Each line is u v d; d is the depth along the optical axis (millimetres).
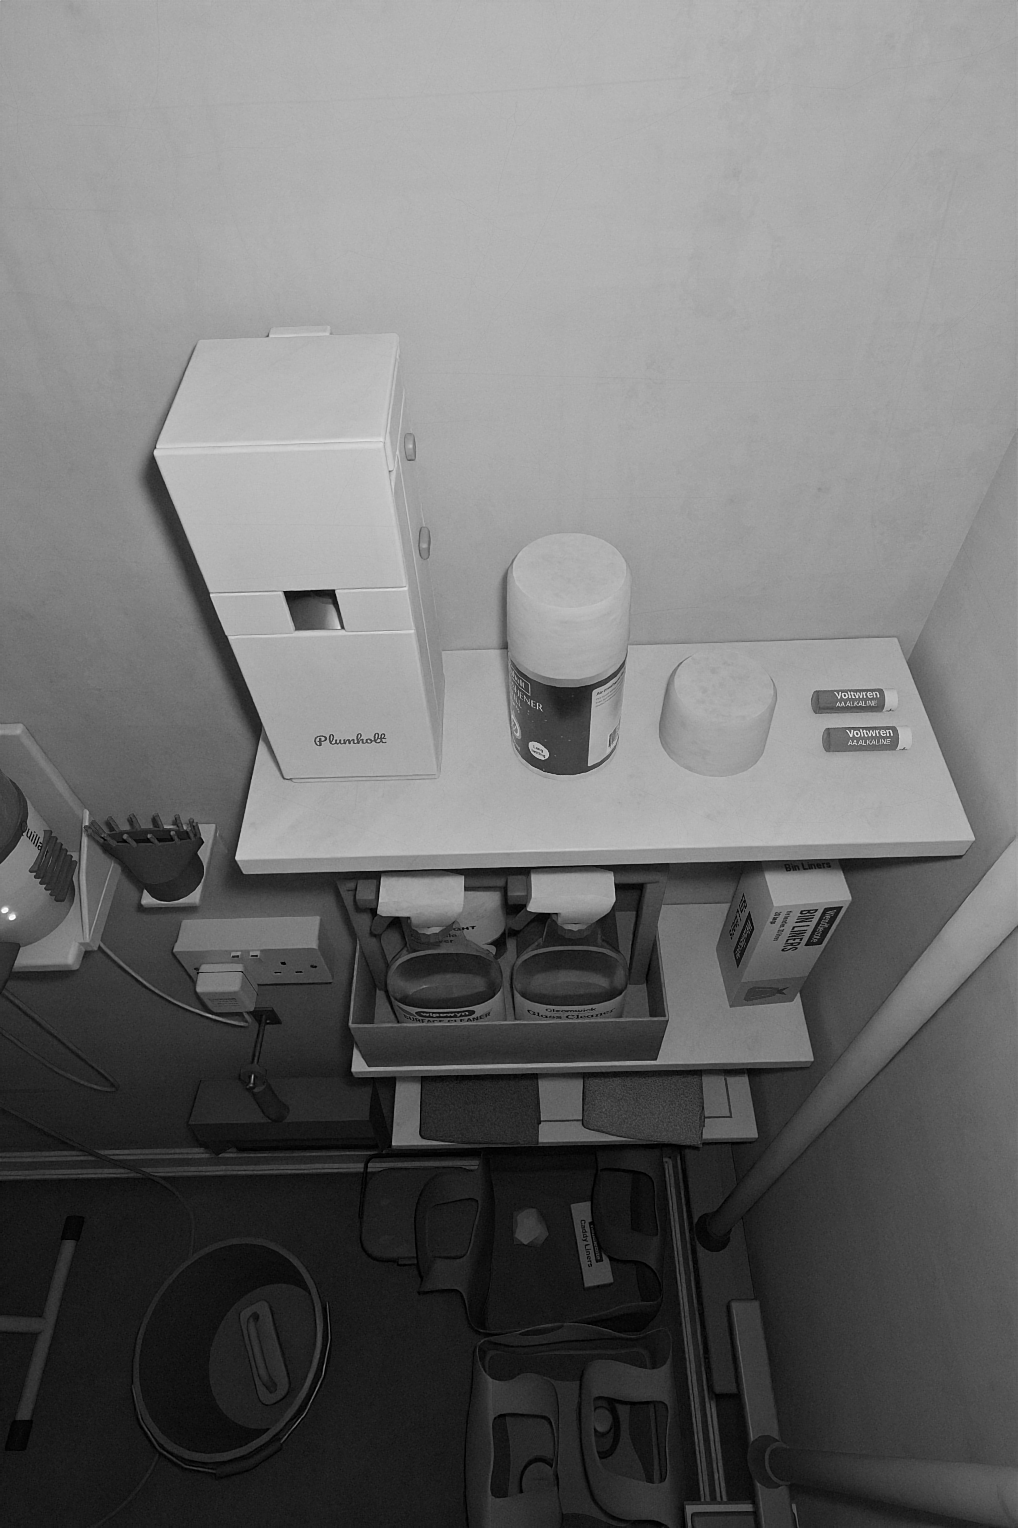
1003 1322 502
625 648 458
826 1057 796
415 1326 1515
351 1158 1627
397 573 387
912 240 389
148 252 389
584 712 471
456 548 522
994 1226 509
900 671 565
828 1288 808
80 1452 1423
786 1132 706
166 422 350
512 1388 1185
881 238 388
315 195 372
